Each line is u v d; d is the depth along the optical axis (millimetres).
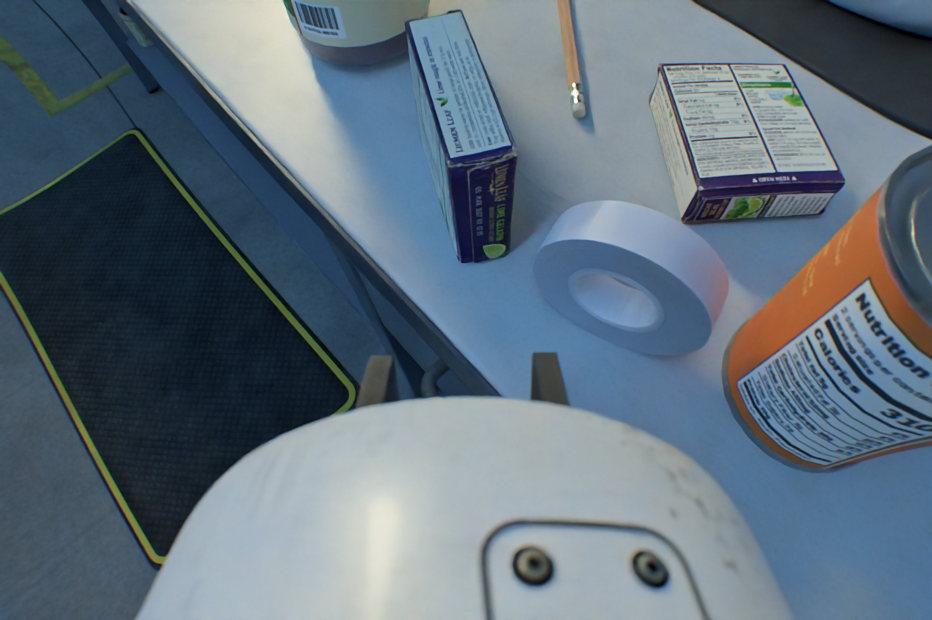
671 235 173
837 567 188
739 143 243
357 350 1201
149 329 1232
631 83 304
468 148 192
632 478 52
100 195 1427
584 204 192
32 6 1848
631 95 300
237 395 1152
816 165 235
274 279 1294
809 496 200
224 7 354
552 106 298
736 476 205
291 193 307
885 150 277
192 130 1536
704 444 211
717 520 52
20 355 1224
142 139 1522
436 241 260
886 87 293
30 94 1650
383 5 276
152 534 1023
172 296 1270
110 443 1110
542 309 241
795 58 308
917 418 138
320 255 1091
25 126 1584
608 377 225
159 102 1601
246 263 1310
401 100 304
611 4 338
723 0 333
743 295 241
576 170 277
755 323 204
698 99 258
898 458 205
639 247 171
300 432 61
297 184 280
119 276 1303
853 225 145
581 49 318
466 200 207
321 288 1278
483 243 237
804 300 164
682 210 253
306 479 51
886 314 127
